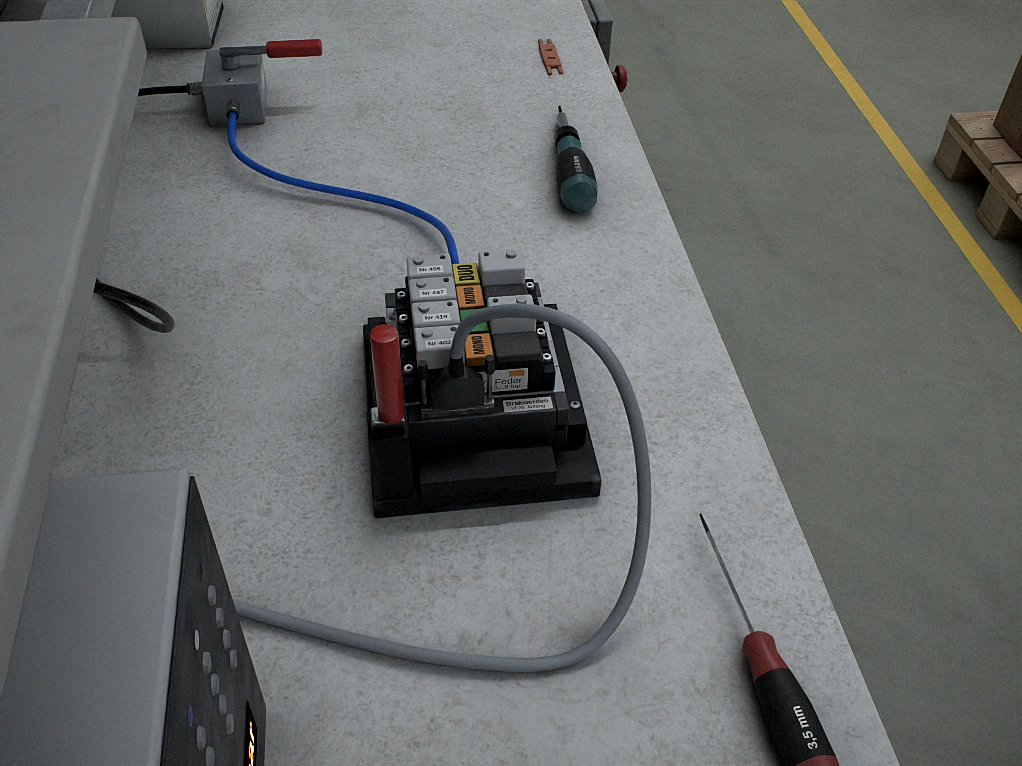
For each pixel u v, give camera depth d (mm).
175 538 446
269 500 762
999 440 2041
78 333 291
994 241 2507
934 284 2383
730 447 811
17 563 231
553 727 642
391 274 951
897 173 2707
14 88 362
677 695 659
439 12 1330
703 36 3227
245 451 795
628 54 3132
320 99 1169
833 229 2525
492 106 1168
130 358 864
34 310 280
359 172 1068
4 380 261
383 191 1045
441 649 678
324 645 678
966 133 2589
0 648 218
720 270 2400
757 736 641
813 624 699
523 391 758
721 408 840
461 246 984
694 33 3240
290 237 987
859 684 668
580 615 699
